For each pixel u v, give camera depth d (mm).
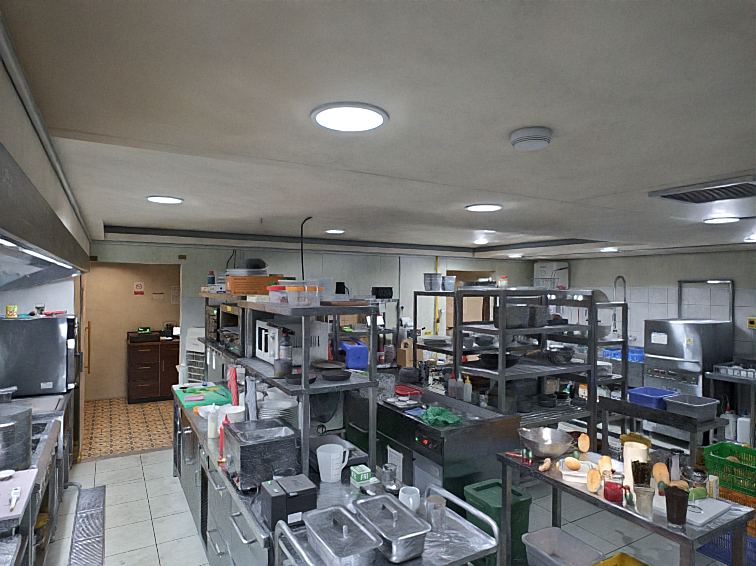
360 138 1378
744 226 3289
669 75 951
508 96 1063
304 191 2173
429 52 865
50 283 4546
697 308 5768
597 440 4682
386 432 3745
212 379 4847
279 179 1928
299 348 2798
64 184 1918
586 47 842
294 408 2713
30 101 1048
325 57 887
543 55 873
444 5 719
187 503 3836
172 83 1008
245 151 1523
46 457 2602
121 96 1079
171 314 7670
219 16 754
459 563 1570
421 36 809
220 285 3802
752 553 2936
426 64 912
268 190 2157
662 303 6133
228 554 2355
